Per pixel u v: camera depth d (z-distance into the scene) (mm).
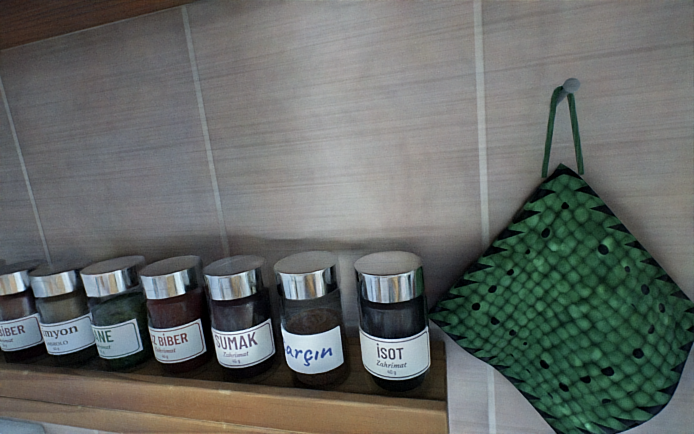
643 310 195
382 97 232
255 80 251
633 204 208
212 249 290
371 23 224
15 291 273
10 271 274
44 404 235
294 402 182
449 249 241
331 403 177
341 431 178
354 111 238
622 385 194
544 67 205
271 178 264
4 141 323
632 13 190
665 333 196
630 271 196
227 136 266
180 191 286
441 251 243
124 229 309
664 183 202
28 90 304
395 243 250
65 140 305
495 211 229
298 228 267
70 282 261
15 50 299
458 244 239
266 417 189
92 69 283
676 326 199
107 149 296
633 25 191
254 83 252
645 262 198
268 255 278
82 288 272
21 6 229
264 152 261
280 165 260
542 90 208
